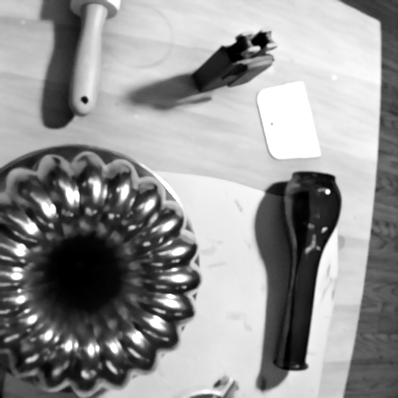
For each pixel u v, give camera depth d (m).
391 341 1.633
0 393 0.399
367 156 0.565
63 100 0.442
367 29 0.587
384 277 1.634
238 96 0.507
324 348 0.522
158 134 0.473
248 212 0.499
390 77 1.725
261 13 0.528
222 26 0.508
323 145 0.542
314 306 0.520
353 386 1.558
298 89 0.534
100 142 0.452
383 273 1.633
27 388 0.407
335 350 0.529
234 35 0.512
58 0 0.446
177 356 0.461
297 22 0.545
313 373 0.515
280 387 0.499
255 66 0.409
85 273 0.437
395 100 1.722
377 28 0.595
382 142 1.675
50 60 0.440
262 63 0.412
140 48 0.473
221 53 0.412
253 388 0.487
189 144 0.483
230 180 0.496
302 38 0.545
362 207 0.556
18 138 0.425
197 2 0.500
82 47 0.416
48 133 0.435
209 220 0.484
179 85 0.484
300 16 0.548
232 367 0.481
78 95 0.412
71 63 0.447
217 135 0.495
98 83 0.425
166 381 0.455
